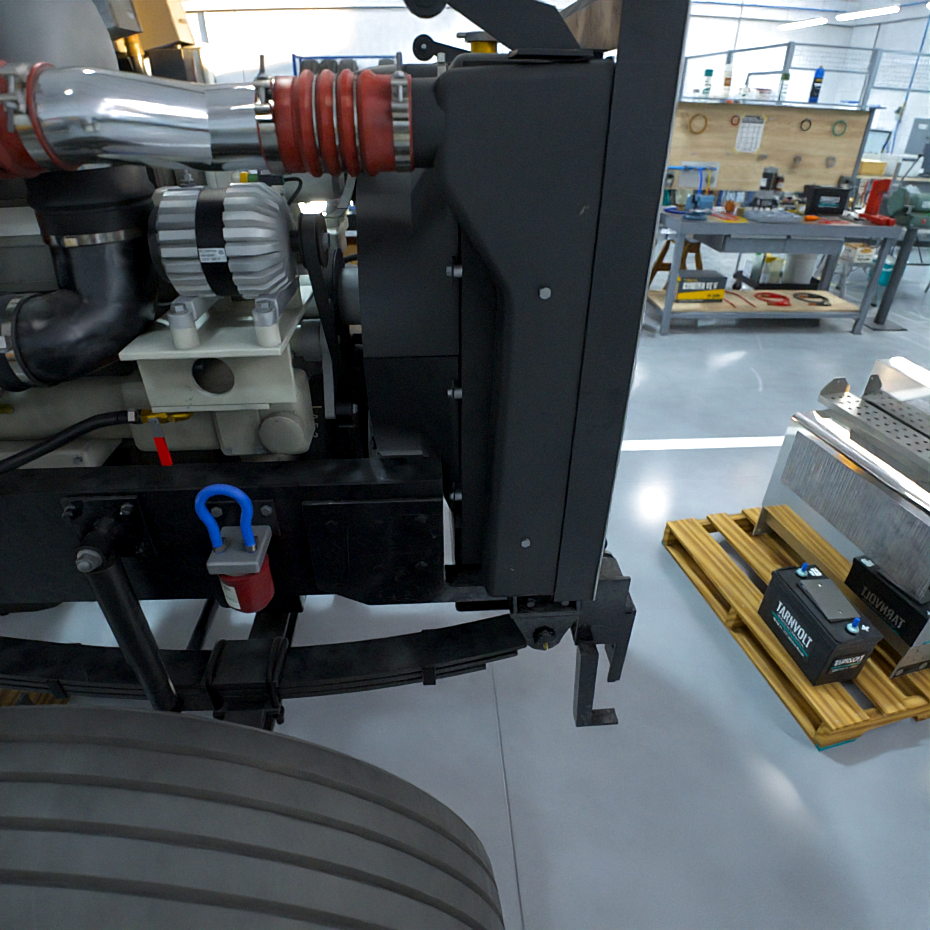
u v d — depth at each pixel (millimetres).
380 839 637
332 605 2238
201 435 1068
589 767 1690
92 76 589
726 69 4281
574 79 663
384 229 935
